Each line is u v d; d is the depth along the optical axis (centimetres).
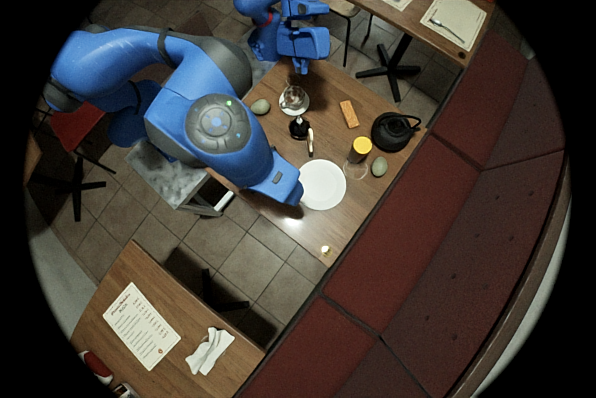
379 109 97.8
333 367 107.6
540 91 106.3
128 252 89.9
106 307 86.2
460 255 98.4
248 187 37.7
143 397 79.6
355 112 97.8
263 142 29.5
